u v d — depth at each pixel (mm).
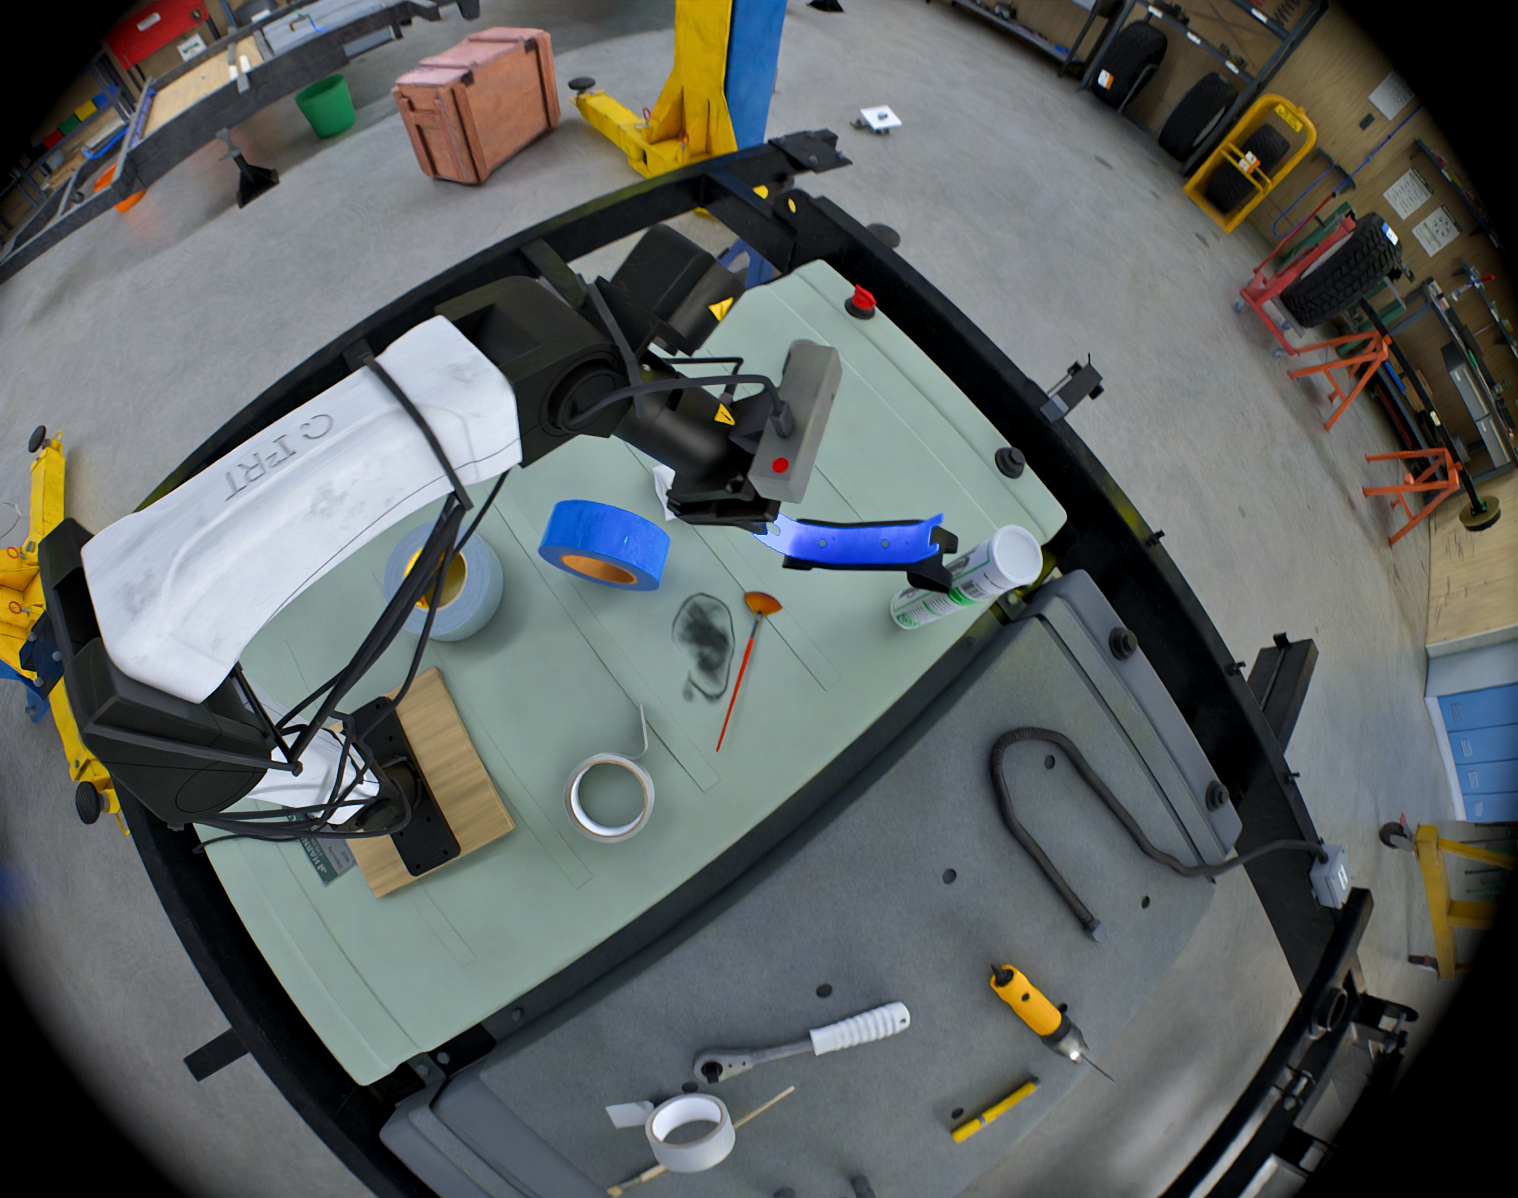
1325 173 1700
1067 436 694
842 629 595
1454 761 1267
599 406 212
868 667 586
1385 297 1875
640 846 505
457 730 501
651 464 623
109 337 1183
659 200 915
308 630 516
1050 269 1707
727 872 571
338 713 233
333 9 1261
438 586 229
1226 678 621
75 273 1266
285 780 235
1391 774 1279
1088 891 527
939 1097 434
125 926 690
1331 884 488
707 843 513
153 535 113
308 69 1189
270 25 1252
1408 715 1393
